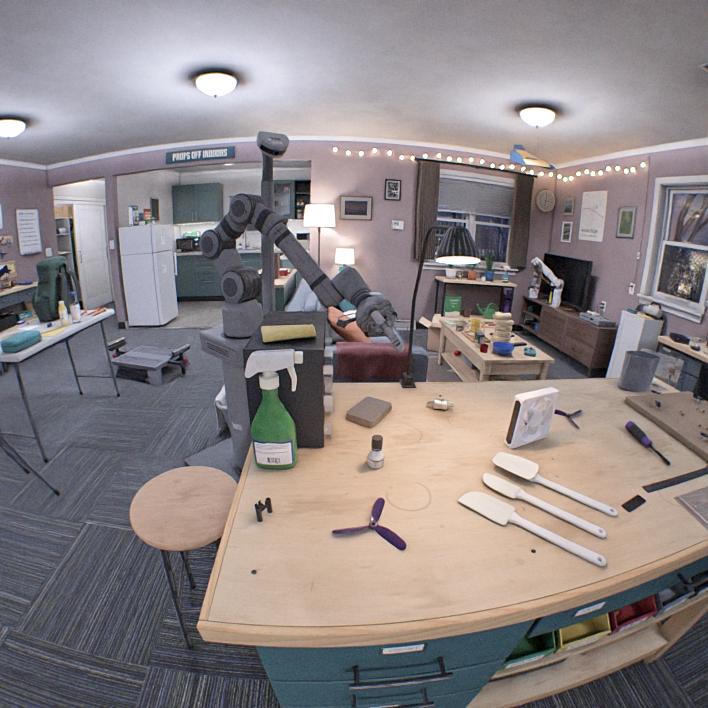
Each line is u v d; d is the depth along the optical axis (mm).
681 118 1648
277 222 1031
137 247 4045
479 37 1400
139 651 829
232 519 490
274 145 1125
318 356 617
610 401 884
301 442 677
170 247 4515
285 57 1756
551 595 360
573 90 1784
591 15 987
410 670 419
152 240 4038
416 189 4019
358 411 795
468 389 960
